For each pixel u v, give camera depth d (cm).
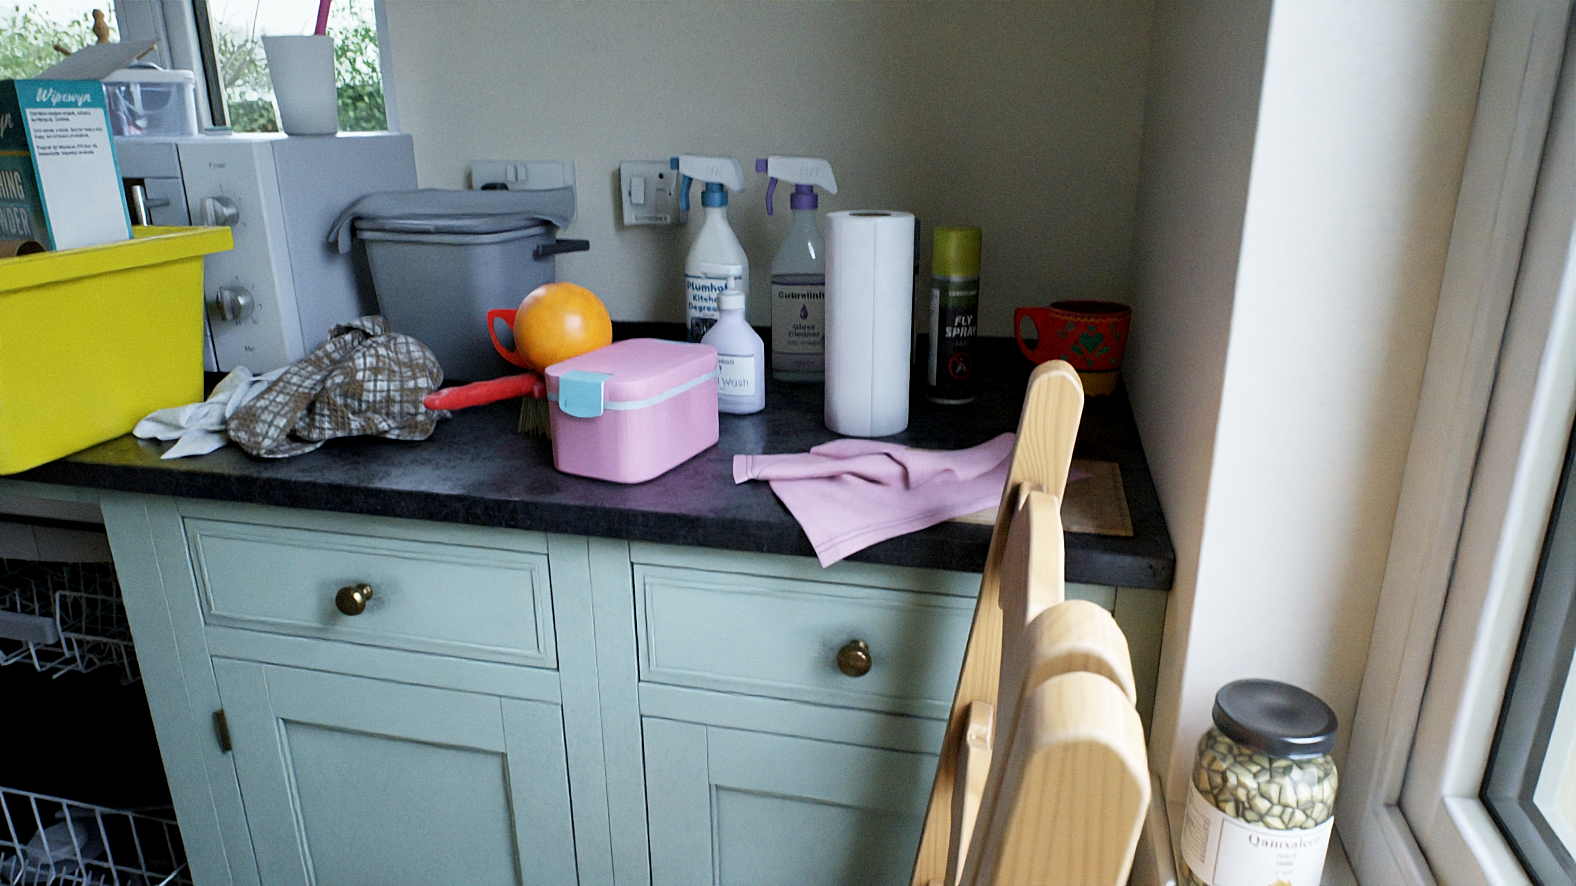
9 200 101.5
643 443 91.3
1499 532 53.0
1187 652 70.4
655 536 86.6
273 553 99.9
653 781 97.5
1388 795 62.9
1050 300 135.2
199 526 101.0
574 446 93.0
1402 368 61.4
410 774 105.8
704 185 141.1
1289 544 66.3
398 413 106.0
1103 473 93.4
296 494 94.1
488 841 106.2
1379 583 65.8
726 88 136.3
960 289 113.0
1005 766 34.8
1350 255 60.1
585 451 92.6
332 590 99.6
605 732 97.0
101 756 170.4
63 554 117.8
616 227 146.1
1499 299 52.9
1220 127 70.9
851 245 99.4
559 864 103.8
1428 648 59.5
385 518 95.1
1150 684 82.5
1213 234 70.9
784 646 89.6
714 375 100.6
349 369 102.7
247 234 119.8
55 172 99.7
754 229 141.5
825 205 138.1
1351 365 62.0
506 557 93.5
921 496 87.4
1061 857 29.6
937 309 114.8
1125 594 80.5
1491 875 51.5
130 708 175.6
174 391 112.3
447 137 147.7
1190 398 75.9
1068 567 78.8
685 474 94.7
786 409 115.2
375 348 105.4
